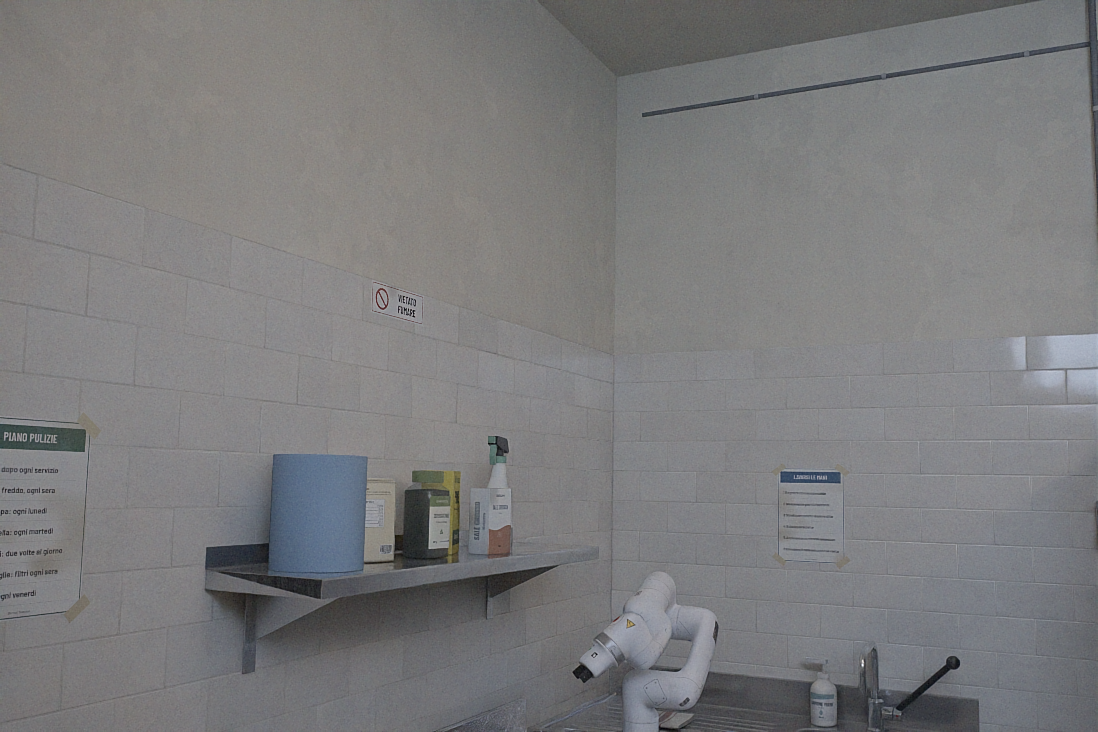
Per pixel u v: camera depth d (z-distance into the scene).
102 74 1.609
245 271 1.887
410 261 2.381
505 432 2.770
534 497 2.913
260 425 1.911
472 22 2.679
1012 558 2.847
